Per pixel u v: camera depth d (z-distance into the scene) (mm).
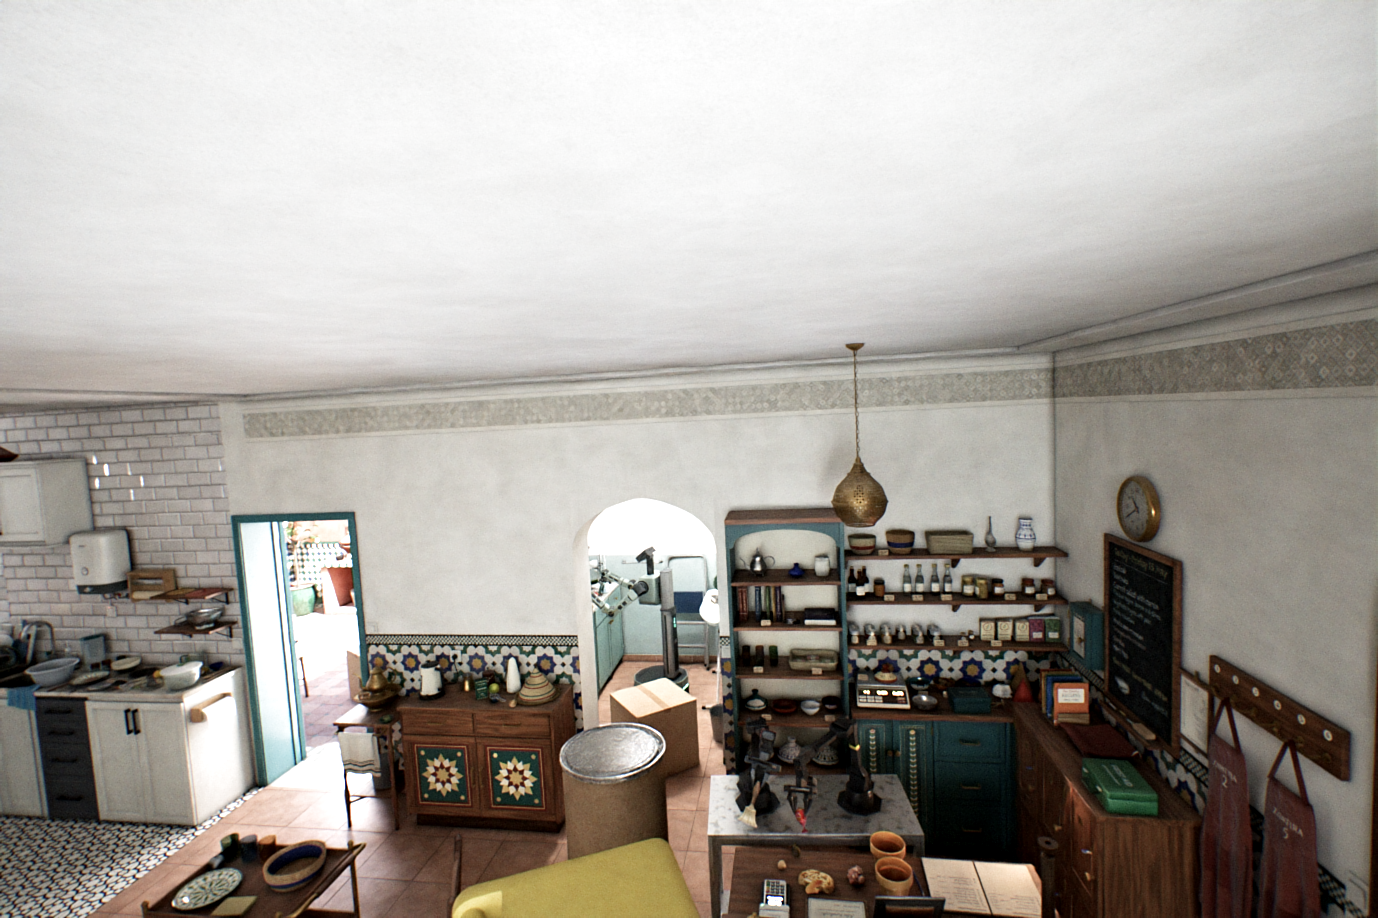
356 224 877
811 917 2435
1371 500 1773
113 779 4570
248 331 1730
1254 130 710
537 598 4482
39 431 5017
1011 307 2012
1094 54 533
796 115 617
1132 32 504
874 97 589
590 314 1735
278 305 1401
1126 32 503
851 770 3115
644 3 438
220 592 4752
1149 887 2603
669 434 4237
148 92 518
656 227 962
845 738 3915
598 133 634
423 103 558
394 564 4633
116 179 686
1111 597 3214
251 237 911
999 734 3684
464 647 4599
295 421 4657
